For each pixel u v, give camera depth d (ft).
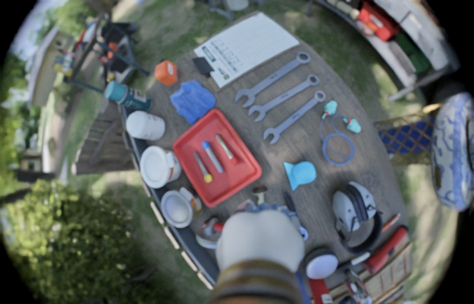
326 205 0.979
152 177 1.132
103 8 8.352
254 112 1.162
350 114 0.943
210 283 1.328
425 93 1.828
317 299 0.661
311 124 1.039
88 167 2.686
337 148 0.975
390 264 0.610
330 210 0.966
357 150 0.921
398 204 0.744
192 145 1.287
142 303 2.499
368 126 0.890
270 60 1.127
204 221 1.161
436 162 0.366
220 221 1.206
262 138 1.140
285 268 0.210
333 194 0.968
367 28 1.753
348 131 0.949
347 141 0.950
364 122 0.903
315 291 0.755
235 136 1.096
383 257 0.634
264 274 0.191
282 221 0.348
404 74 1.637
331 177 0.981
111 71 4.294
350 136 0.943
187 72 1.357
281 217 0.362
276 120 1.114
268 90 1.136
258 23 1.153
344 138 0.959
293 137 1.076
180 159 1.216
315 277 0.821
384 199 0.809
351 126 0.894
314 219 0.999
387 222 0.771
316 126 1.027
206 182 1.240
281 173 1.091
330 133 0.994
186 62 1.371
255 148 1.151
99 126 2.281
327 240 0.950
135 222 4.648
